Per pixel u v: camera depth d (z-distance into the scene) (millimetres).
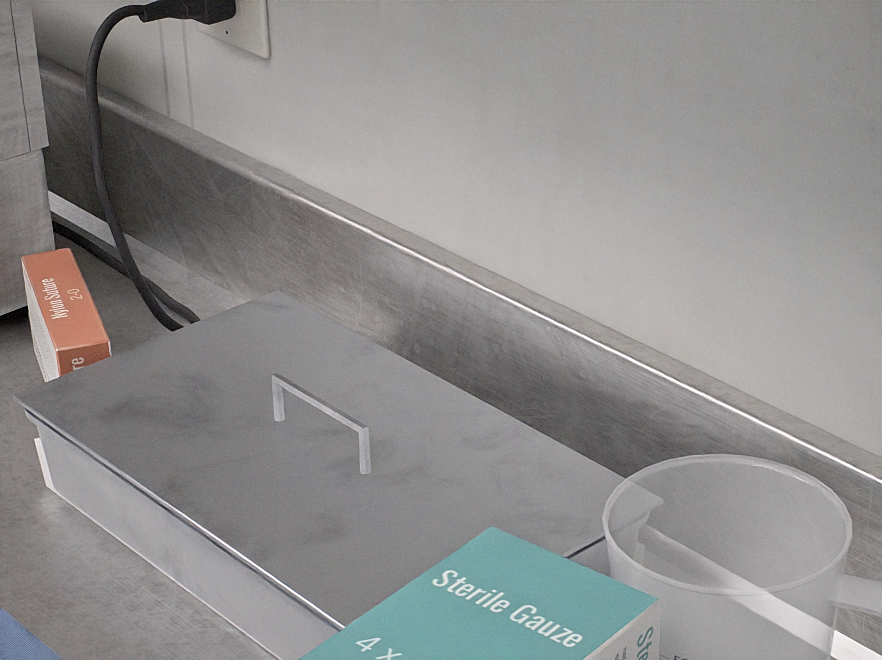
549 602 789
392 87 1118
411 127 1117
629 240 1011
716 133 940
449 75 1076
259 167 1230
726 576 908
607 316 1043
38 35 1409
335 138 1176
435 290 1118
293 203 1198
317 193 1195
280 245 1224
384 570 928
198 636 985
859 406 929
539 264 1072
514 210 1072
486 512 968
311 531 958
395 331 1161
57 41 1391
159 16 1170
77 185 1398
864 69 860
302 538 953
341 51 1143
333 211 1174
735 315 971
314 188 1201
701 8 921
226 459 1016
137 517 1023
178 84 1289
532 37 1015
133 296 1304
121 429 1044
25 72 1205
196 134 1278
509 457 1011
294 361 1103
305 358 1105
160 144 1293
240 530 960
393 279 1145
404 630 774
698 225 970
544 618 779
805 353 944
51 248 1263
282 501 981
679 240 983
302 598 911
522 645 764
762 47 900
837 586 821
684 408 992
